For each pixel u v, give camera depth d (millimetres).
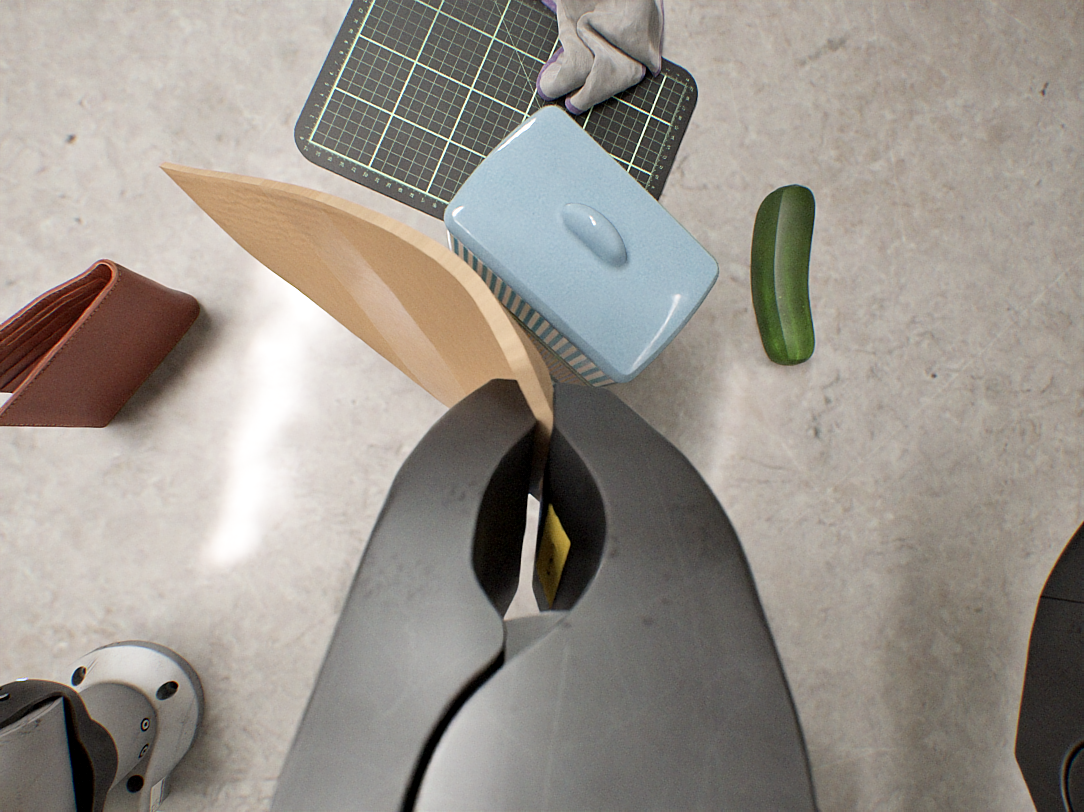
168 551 368
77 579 359
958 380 463
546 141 226
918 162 466
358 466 388
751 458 433
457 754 56
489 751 56
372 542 77
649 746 58
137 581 365
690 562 79
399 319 234
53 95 369
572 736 58
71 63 371
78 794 297
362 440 389
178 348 374
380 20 401
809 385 442
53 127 368
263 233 242
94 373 321
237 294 381
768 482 434
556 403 121
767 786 56
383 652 64
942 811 445
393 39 401
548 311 229
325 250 213
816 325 446
